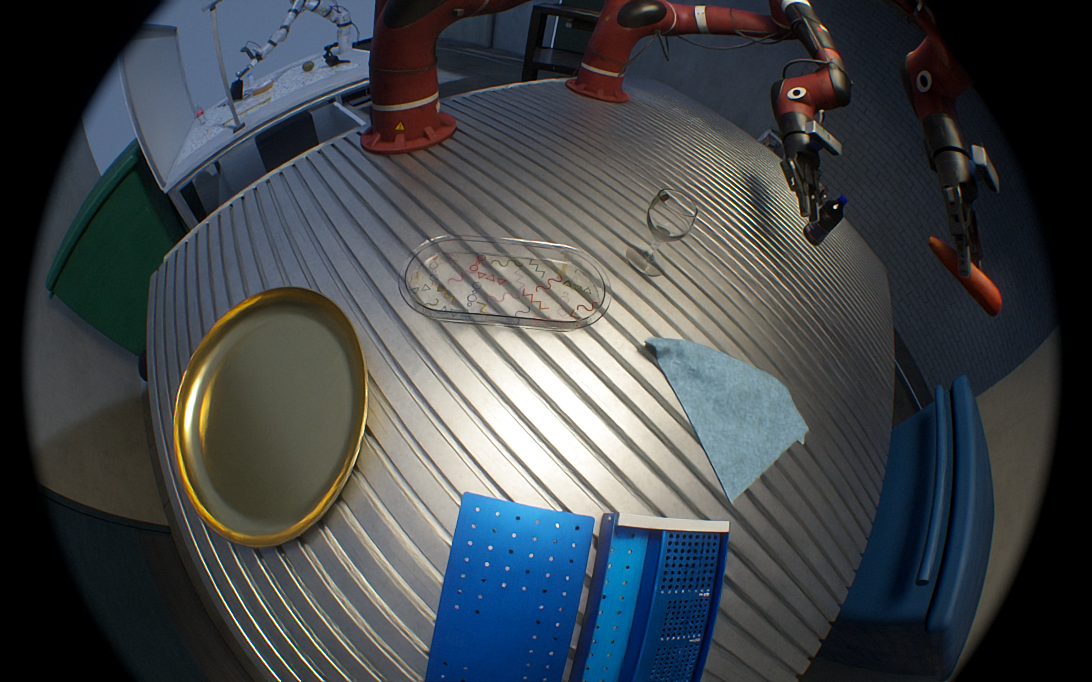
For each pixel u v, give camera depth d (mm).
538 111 645
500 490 301
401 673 190
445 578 243
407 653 202
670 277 444
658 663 200
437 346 343
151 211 516
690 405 355
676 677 192
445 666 201
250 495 230
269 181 458
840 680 372
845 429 382
